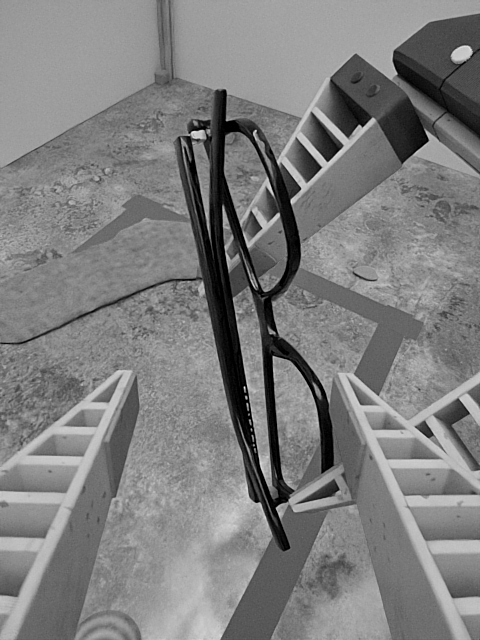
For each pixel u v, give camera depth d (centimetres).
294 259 13.4
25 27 55.5
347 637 29.8
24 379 40.9
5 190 58.4
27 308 44.9
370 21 60.6
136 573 31.6
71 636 7.4
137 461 36.7
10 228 53.8
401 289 50.9
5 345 43.1
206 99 77.5
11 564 6.8
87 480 8.3
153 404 40.1
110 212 56.6
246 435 16.0
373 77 15.3
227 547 33.0
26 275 47.9
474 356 45.4
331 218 17.4
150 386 41.2
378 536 8.5
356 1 59.8
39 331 43.6
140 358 43.1
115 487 9.9
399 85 15.6
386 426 10.5
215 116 13.5
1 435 37.4
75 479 8.1
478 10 53.7
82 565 8.0
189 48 77.1
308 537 33.7
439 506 7.7
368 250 54.8
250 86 76.0
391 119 14.8
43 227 54.2
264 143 12.7
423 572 6.5
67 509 7.4
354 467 9.9
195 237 15.6
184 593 30.9
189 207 15.4
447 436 10.9
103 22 65.4
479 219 60.1
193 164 15.1
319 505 12.6
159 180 61.6
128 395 11.2
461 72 13.0
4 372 41.2
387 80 14.9
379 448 9.1
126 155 65.1
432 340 46.4
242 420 16.1
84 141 66.9
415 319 48.1
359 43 63.1
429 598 6.3
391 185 64.0
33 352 42.8
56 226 54.4
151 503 34.7
